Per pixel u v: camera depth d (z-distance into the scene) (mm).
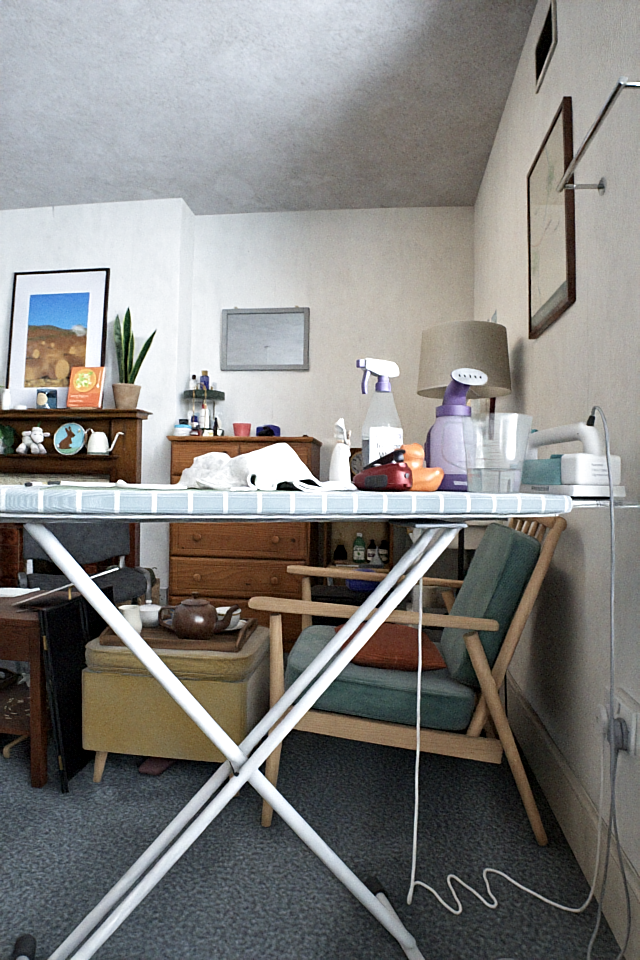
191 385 3432
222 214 3604
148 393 3400
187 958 1052
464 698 1517
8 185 3214
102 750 1662
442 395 2427
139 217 3419
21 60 2198
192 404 3614
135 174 3114
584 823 1323
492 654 1532
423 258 3456
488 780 1755
